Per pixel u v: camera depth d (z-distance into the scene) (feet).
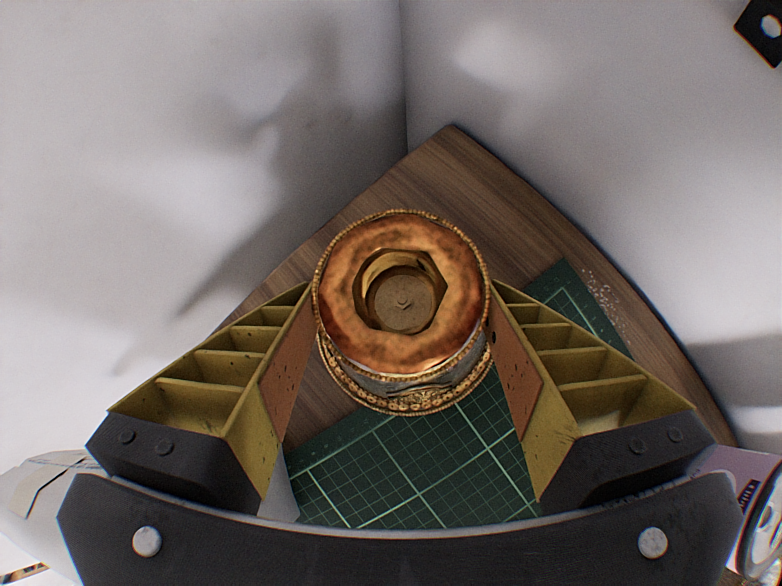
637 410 0.233
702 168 0.308
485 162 0.715
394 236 0.426
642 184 0.438
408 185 0.717
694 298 0.472
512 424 0.572
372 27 0.554
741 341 0.390
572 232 0.658
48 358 0.485
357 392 0.595
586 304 0.609
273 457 0.269
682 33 0.195
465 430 0.579
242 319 0.351
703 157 0.295
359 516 0.555
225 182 0.631
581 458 0.169
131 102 0.341
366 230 0.433
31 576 1.413
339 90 0.657
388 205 0.710
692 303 0.484
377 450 0.585
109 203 0.431
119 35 0.246
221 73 0.425
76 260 0.437
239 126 0.546
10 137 0.202
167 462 0.165
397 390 0.499
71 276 0.445
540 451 0.232
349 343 0.396
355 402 0.621
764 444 0.386
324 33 0.497
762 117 0.168
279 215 0.869
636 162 0.419
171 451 0.173
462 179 0.709
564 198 0.653
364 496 0.565
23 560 0.672
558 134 0.529
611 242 0.614
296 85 0.563
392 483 0.567
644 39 0.249
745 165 0.234
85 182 0.364
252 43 0.418
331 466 0.585
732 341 0.415
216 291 0.897
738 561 0.170
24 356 0.414
